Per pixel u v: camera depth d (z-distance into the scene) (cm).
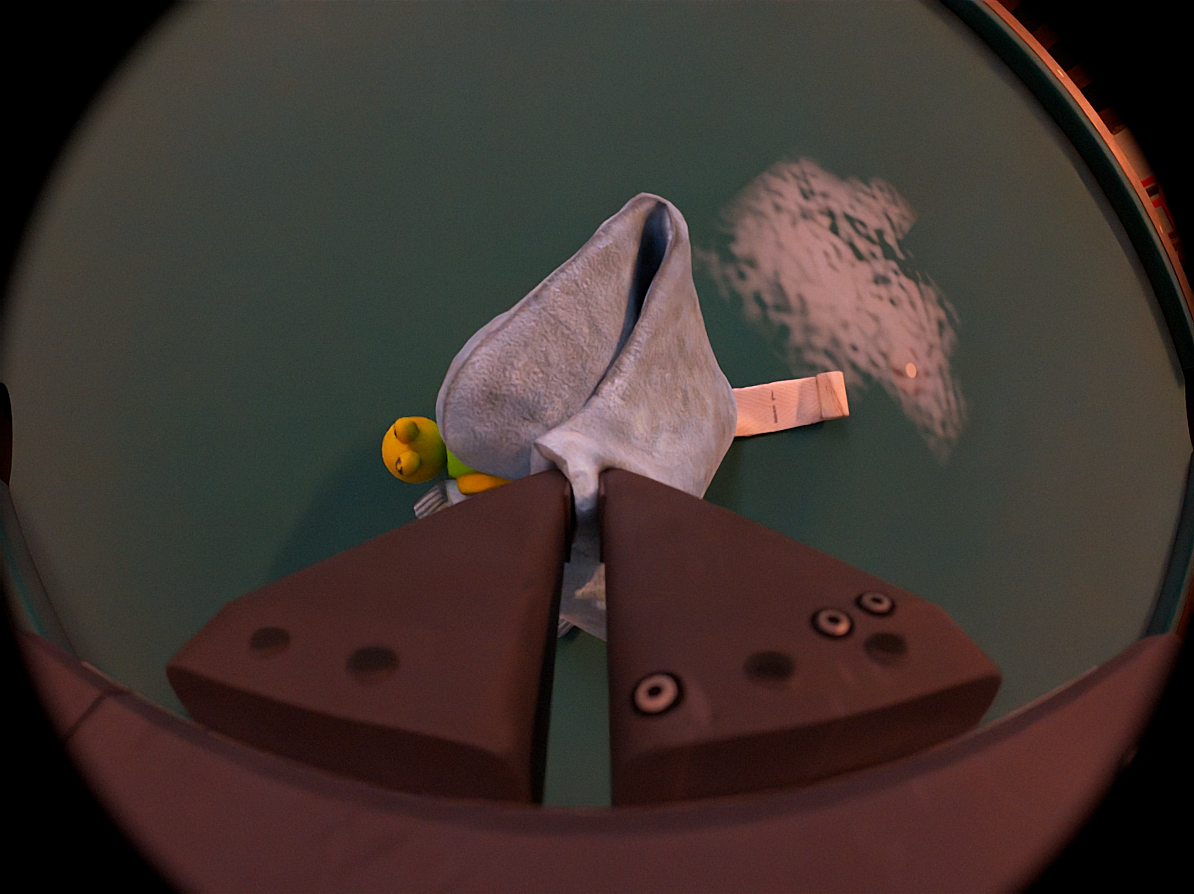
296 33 18.4
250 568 16.8
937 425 19.6
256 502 17.0
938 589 19.2
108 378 16.4
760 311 19.1
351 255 17.9
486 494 8.2
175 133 17.3
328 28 18.5
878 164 20.4
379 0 18.9
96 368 16.3
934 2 23.7
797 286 19.3
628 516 7.1
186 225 17.2
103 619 15.4
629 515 7.1
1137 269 24.1
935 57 22.3
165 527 16.4
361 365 17.7
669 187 19.2
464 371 9.8
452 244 18.3
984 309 20.4
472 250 18.4
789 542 5.8
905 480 19.3
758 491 18.7
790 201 19.6
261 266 17.6
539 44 19.3
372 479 17.5
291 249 17.7
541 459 10.1
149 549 16.2
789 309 19.2
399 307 18.0
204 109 17.6
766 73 20.3
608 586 5.7
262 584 16.8
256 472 17.1
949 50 22.8
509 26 19.3
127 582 15.9
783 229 19.5
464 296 18.2
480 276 18.3
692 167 19.4
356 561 5.1
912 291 19.9
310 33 18.4
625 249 10.8
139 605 15.9
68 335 16.0
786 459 18.8
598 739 17.6
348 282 17.9
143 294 16.8
